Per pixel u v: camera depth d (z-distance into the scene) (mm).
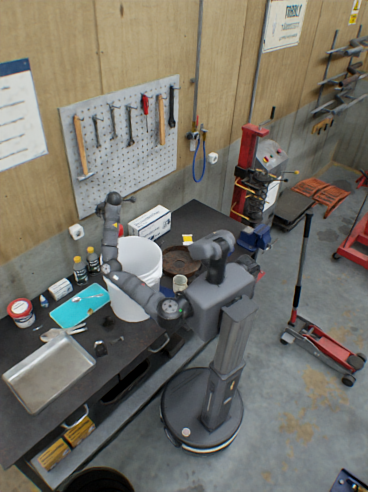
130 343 1768
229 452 2203
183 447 2110
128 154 1980
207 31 2000
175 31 1821
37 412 1457
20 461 1449
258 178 2625
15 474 2044
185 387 2262
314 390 2539
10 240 1669
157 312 1385
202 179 2741
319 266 3541
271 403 2459
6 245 1664
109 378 1620
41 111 1478
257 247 2333
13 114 1389
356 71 3706
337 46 3502
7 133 1408
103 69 1609
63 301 1954
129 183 2102
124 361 1690
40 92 1433
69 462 1953
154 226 2277
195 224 2523
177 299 1418
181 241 2378
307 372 2649
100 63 1582
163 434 2277
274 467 2138
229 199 3266
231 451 2208
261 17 2318
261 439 2269
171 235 2422
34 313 1883
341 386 2565
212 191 2951
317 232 3961
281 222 3901
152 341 1782
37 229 1763
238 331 1405
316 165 4840
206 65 2139
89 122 1676
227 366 1585
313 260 3606
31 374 1611
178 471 2109
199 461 2157
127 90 1755
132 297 1457
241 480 2079
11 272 1762
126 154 1968
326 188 4457
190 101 2190
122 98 1756
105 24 1502
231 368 1628
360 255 3416
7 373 1569
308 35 2930
